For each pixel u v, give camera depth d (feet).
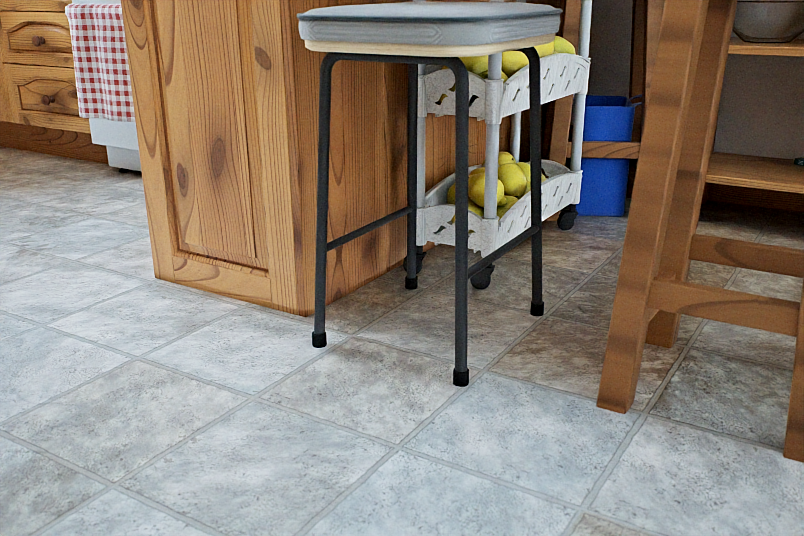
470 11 3.427
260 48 4.358
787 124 6.741
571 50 5.637
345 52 3.705
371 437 3.528
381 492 3.149
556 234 6.303
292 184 4.529
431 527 2.945
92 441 3.515
